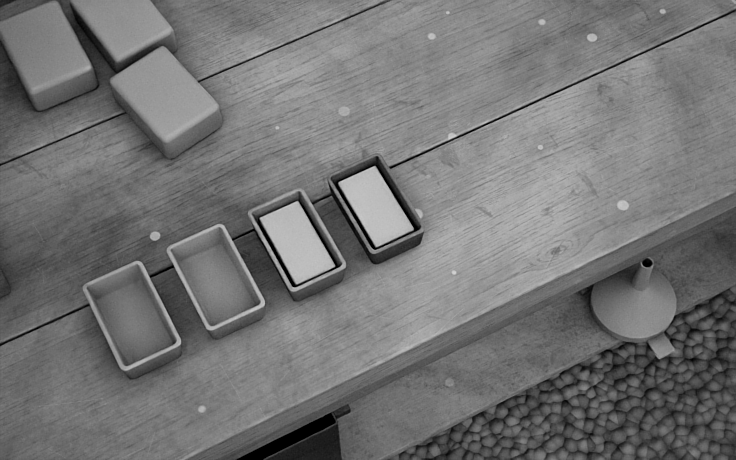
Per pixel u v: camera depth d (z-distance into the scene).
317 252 1.327
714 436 2.107
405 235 1.338
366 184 1.361
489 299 1.333
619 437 2.107
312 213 1.341
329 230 1.369
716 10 1.487
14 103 1.441
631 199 1.382
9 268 1.353
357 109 1.434
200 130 1.399
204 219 1.376
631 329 1.955
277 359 1.306
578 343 1.974
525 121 1.426
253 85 1.449
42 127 1.428
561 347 1.971
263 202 1.384
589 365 2.161
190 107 1.389
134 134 1.422
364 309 1.329
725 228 2.057
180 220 1.376
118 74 1.409
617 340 1.977
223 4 1.498
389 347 1.311
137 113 1.390
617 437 2.107
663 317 1.962
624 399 2.135
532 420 2.120
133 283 1.336
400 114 1.431
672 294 1.984
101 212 1.381
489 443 2.104
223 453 1.299
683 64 1.456
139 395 1.291
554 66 1.456
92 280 1.309
